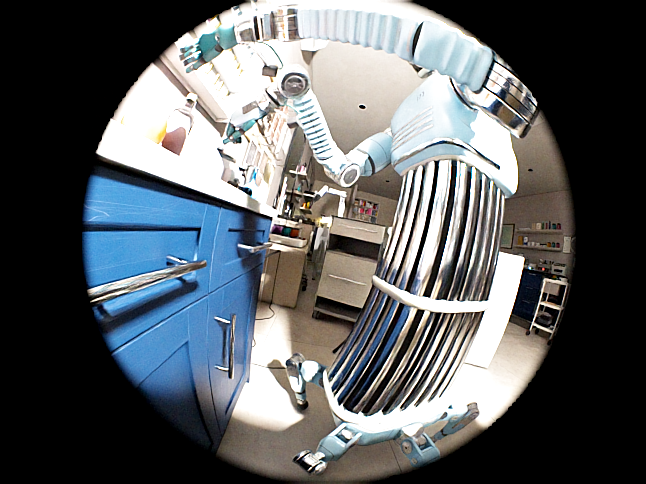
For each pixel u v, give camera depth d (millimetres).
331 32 144
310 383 732
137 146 83
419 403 349
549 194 1996
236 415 436
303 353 969
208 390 262
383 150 574
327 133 421
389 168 4078
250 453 287
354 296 1371
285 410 536
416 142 389
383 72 1502
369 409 344
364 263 1363
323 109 2444
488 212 356
